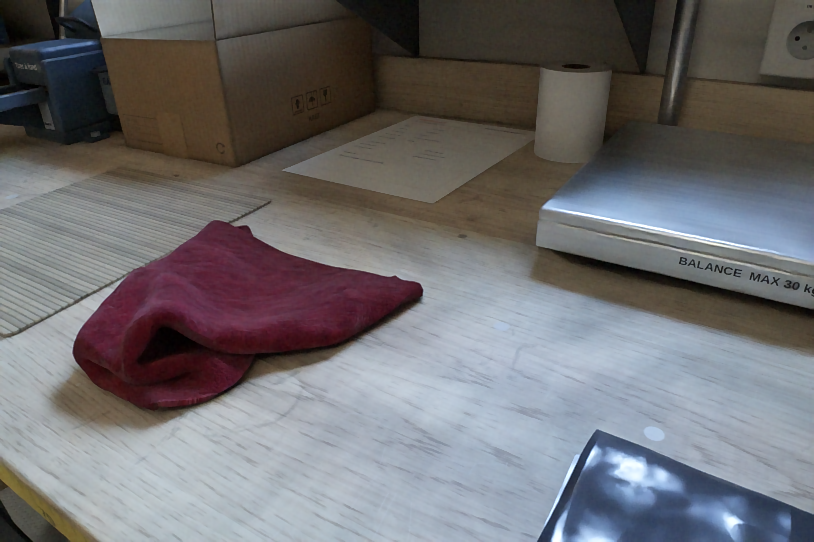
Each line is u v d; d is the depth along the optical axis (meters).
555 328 0.375
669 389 0.319
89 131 0.828
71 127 0.803
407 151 0.720
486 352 0.354
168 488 0.267
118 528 0.248
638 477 0.238
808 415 0.296
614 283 0.423
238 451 0.288
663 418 0.299
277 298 0.395
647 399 0.312
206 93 0.654
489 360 0.347
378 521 0.249
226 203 0.578
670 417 0.299
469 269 0.448
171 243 0.499
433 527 0.246
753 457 0.273
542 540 0.220
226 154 0.682
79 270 0.459
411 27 0.833
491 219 0.531
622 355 0.347
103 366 0.322
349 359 0.352
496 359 0.348
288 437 0.296
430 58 0.846
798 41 0.598
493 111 0.828
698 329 0.368
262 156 0.718
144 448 0.290
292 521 0.250
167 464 0.281
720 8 0.644
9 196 0.629
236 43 0.639
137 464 0.281
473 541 0.239
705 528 0.216
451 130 0.802
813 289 0.352
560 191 0.459
